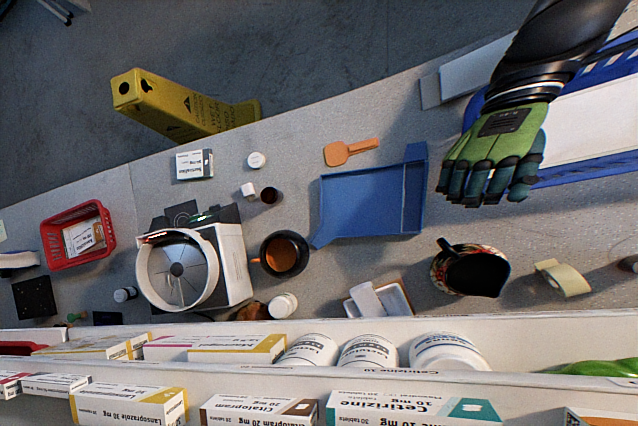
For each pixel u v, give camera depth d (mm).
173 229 836
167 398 415
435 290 701
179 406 425
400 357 482
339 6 1336
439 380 274
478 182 516
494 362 420
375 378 305
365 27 1301
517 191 486
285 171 846
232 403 377
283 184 856
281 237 833
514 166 492
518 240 618
